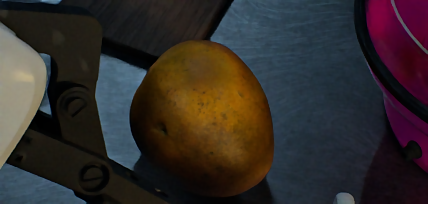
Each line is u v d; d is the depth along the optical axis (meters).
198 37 1.017
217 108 0.837
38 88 0.280
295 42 1.042
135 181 0.314
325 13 1.073
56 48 0.291
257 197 0.913
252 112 0.853
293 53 1.032
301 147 0.954
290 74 1.013
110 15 1.027
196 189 0.859
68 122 0.297
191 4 1.046
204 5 1.046
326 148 0.955
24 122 0.281
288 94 0.996
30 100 0.279
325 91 1.002
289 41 1.042
